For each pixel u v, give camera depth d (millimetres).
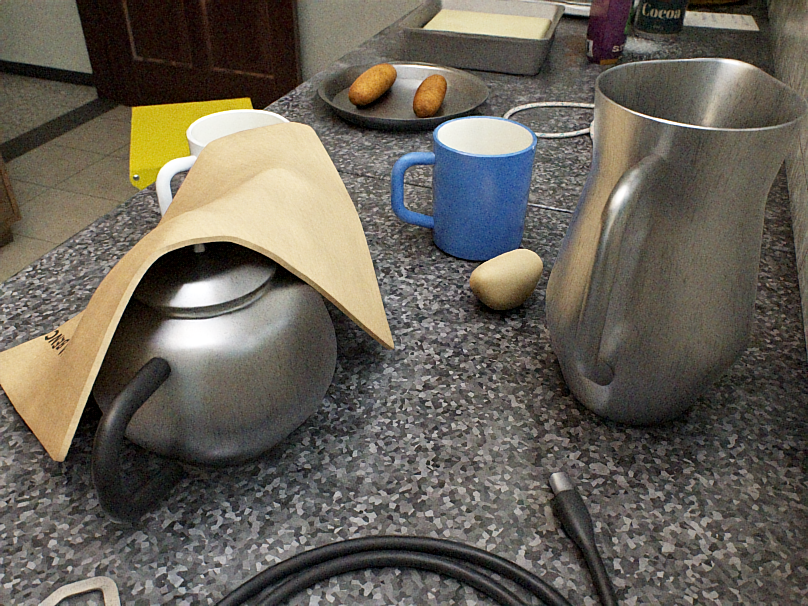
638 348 387
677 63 404
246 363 352
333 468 410
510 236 582
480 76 967
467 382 471
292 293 381
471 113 857
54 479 401
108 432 304
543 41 932
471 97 890
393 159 749
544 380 473
